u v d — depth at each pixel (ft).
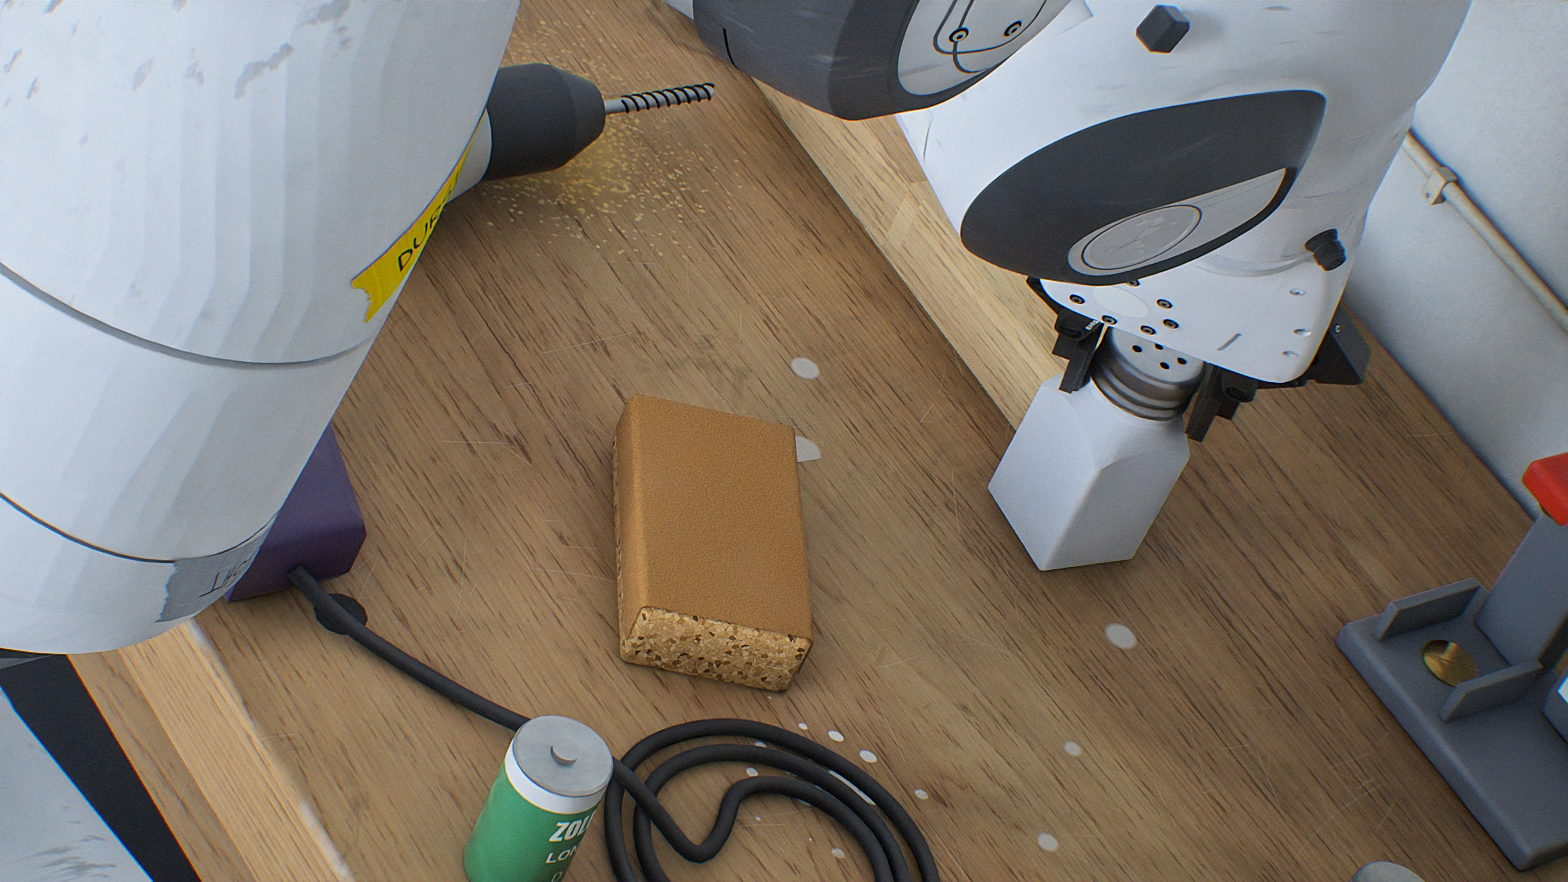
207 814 4.665
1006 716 4.558
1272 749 4.673
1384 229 5.326
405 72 2.316
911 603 4.642
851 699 4.490
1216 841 4.526
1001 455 4.894
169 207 2.313
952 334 5.014
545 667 4.361
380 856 4.081
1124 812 4.509
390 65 2.306
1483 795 4.688
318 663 4.248
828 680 4.500
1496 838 4.679
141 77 2.279
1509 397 5.195
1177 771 4.589
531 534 4.506
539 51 5.167
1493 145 5.136
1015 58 3.610
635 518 4.453
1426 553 5.046
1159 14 3.544
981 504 4.814
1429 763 4.752
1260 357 4.379
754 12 2.378
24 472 2.415
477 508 4.506
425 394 4.614
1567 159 5.036
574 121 4.836
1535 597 4.815
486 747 4.244
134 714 4.774
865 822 4.343
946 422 4.903
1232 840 4.537
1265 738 4.683
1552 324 5.110
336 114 2.306
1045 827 4.448
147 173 2.302
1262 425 5.120
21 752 2.754
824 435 4.806
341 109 2.306
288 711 4.183
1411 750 4.758
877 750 4.445
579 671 4.375
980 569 4.727
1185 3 3.585
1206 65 3.597
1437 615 4.867
